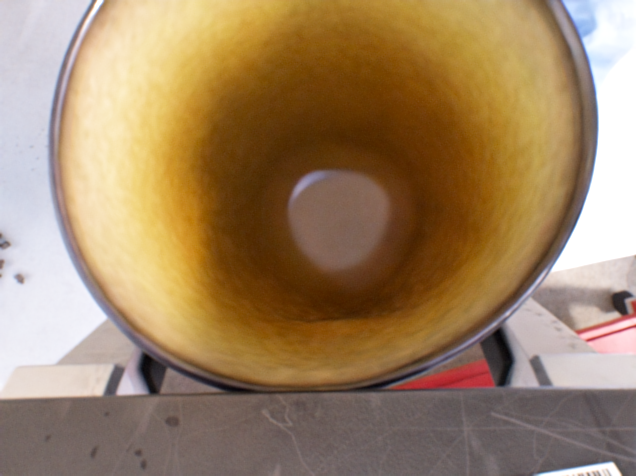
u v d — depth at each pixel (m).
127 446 0.057
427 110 0.126
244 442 0.057
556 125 0.079
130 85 0.094
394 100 0.132
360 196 0.161
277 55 0.121
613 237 0.495
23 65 0.475
